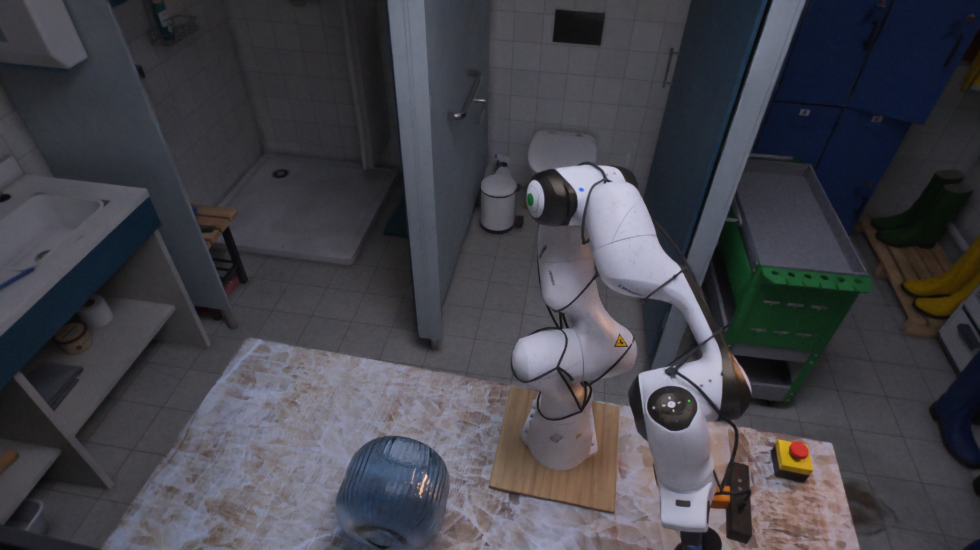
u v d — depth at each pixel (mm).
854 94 2490
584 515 1279
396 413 1466
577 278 1110
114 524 2019
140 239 2066
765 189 2352
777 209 2249
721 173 1765
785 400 2352
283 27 3199
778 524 1271
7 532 531
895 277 2922
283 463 1359
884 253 3063
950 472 2222
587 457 1370
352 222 3268
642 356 2624
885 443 2312
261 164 3692
